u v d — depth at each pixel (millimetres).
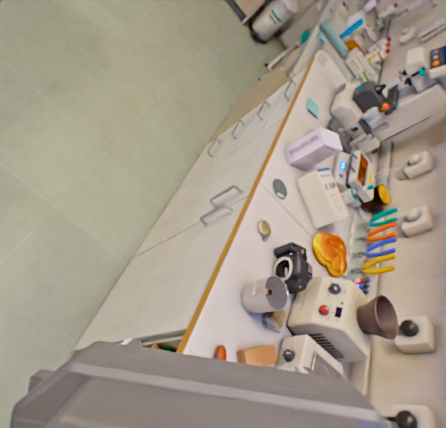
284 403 102
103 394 94
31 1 1822
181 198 1714
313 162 1205
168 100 2233
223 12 2967
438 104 1358
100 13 2096
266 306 811
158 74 2248
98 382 100
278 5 2929
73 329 1463
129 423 82
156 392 99
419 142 1587
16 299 1367
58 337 1418
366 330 869
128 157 1905
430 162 1419
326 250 1095
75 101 1805
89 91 1877
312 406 102
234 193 1197
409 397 904
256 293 823
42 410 103
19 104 1614
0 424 1219
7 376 1273
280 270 962
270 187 1085
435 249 1146
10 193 1472
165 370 109
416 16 2646
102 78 1958
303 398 104
